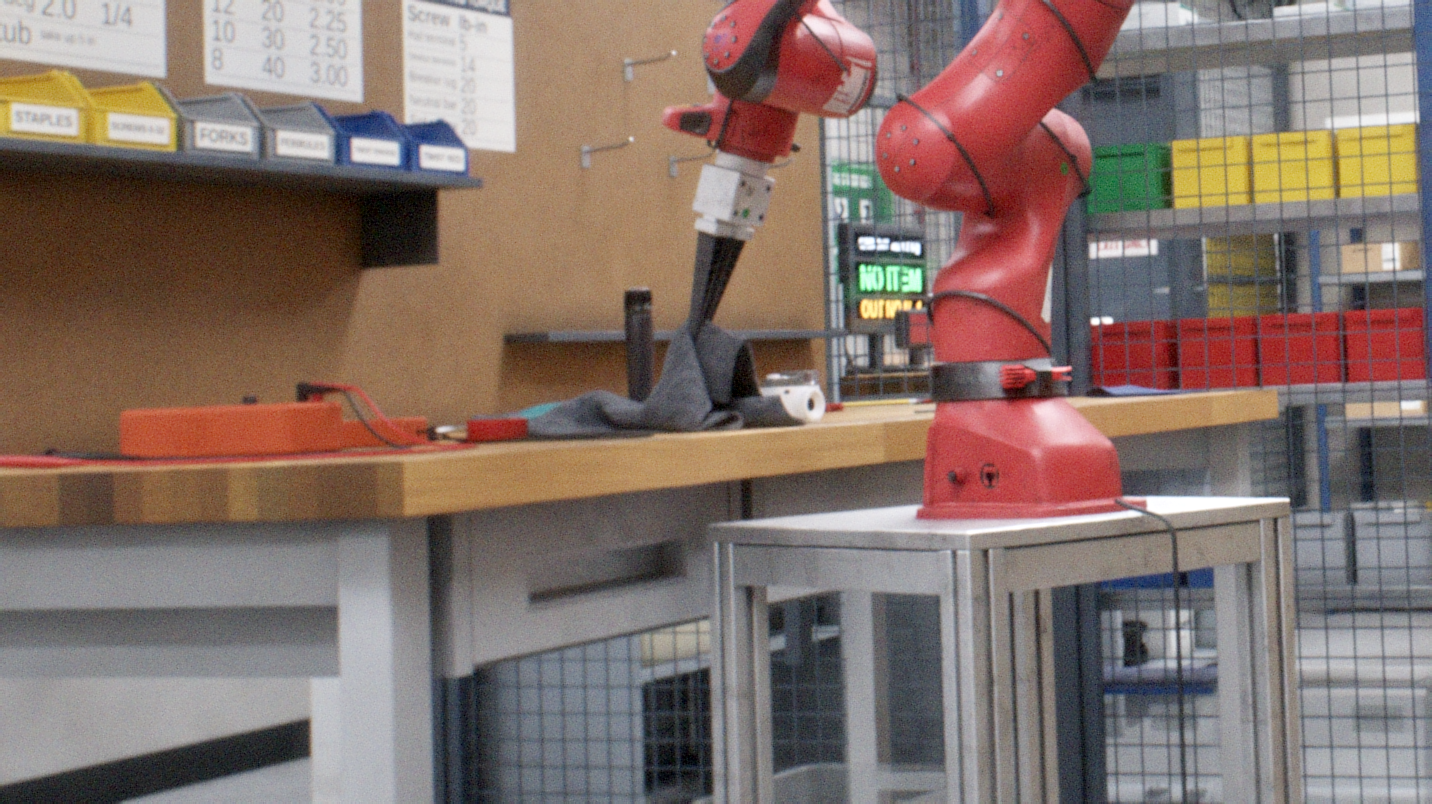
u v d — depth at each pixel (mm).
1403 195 4335
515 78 3311
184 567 2038
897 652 5692
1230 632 3840
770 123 2527
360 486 1939
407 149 2870
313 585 1997
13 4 2523
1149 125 10459
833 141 9712
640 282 3563
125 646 2141
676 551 2372
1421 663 7725
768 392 2666
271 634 2093
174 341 2705
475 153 3221
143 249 2670
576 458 2141
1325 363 4323
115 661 2143
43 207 2544
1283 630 2344
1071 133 2411
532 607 2136
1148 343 4526
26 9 2538
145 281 2670
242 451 2252
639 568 2339
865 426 2634
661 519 2332
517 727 4902
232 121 2593
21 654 2176
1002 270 2321
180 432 2273
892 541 2151
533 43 3353
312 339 2911
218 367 2765
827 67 2450
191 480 1991
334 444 2302
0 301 2486
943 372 2321
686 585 2366
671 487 2354
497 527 2098
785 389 2683
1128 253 10464
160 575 2046
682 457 2298
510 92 3298
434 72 3151
